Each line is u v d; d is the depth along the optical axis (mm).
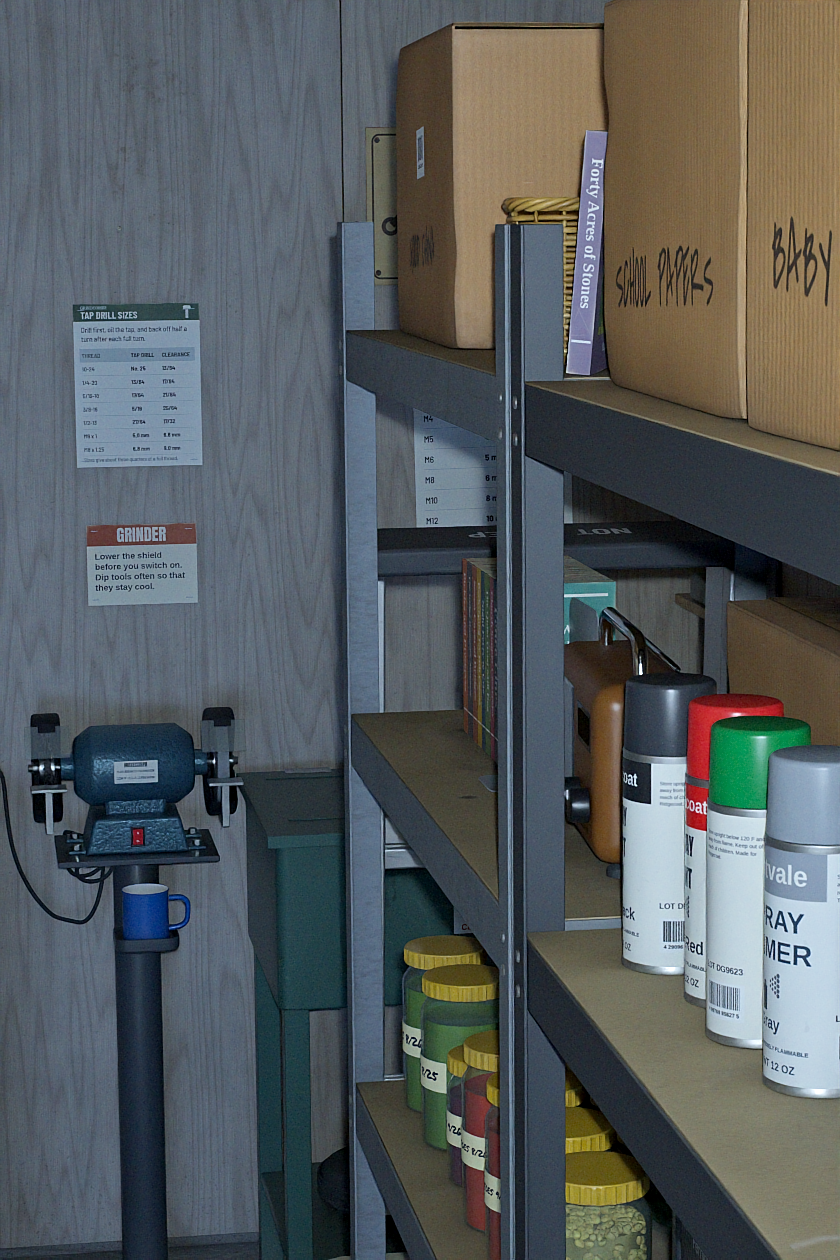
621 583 5109
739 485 1451
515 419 2017
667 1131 1650
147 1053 4747
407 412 5005
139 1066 4747
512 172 2466
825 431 1424
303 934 4478
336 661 5047
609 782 2223
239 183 4903
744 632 2600
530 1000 2049
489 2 4927
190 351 4928
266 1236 5008
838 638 2417
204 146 4885
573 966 1986
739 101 1579
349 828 2987
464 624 2872
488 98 2454
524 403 1995
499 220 2471
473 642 2824
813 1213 1494
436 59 2543
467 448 5029
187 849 4671
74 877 5027
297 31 4883
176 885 5058
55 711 4981
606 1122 2376
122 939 4527
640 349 1860
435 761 2733
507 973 2116
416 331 2743
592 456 1789
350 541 2978
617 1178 2238
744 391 1603
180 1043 5100
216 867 5065
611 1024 1844
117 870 4712
